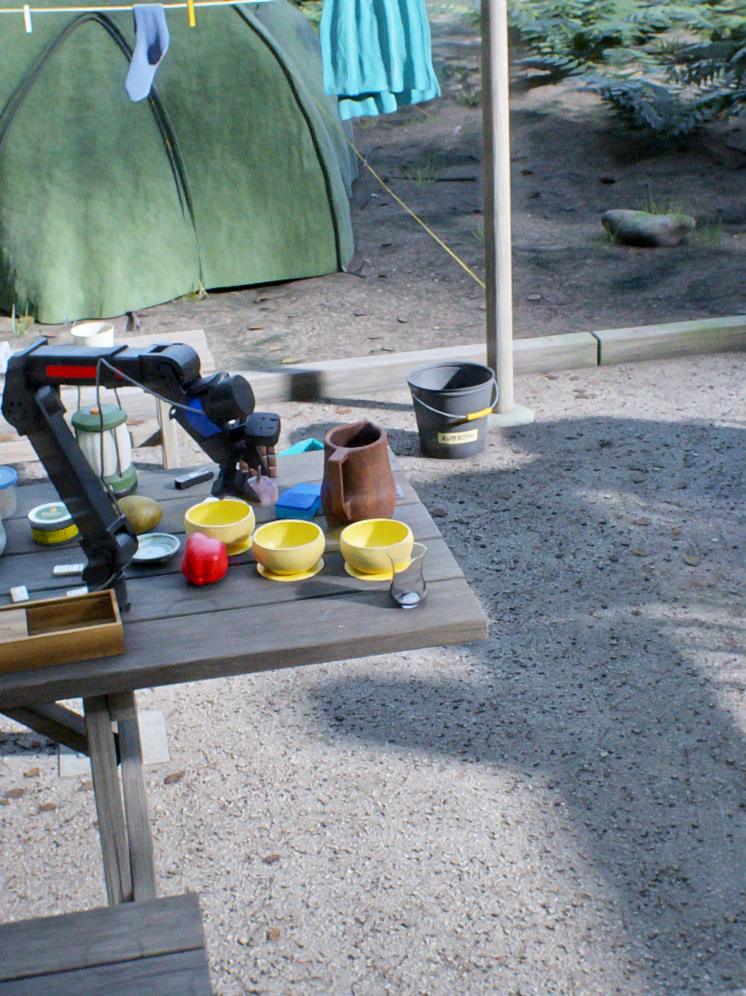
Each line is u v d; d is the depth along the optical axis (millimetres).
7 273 6364
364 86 4574
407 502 2683
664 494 4448
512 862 2893
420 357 5398
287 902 2822
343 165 8014
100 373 2164
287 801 3120
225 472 2207
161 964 2047
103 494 2301
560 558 4094
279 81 6603
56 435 2242
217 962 2678
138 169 6478
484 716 3382
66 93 6659
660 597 3851
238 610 2335
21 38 6758
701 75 7572
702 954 2631
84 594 2299
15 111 6604
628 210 6960
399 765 3221
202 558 2385
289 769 3228
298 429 5090
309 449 4880
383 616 2294
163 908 2156
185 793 3160
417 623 2268
